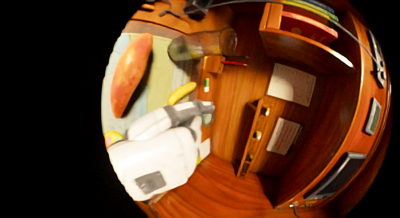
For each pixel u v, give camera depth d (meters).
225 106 0.506
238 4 0.260
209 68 0.379
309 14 0.147
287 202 0.232
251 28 0.374
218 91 0.501
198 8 0.132
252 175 0.520
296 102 0.392
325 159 0.193
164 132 0.067
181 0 0.080
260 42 0.383
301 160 0.351
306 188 0.192
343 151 0.144
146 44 0.063
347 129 0.134
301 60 0.281
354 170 0.105
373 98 0.071
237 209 0.262
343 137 0.142
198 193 0.290
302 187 0.212
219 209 0.239
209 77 0.418
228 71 0.461
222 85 0.486
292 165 0.419
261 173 0.543
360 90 0.098
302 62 0.296
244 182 0.453
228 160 0.595
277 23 0.158
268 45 0.256
